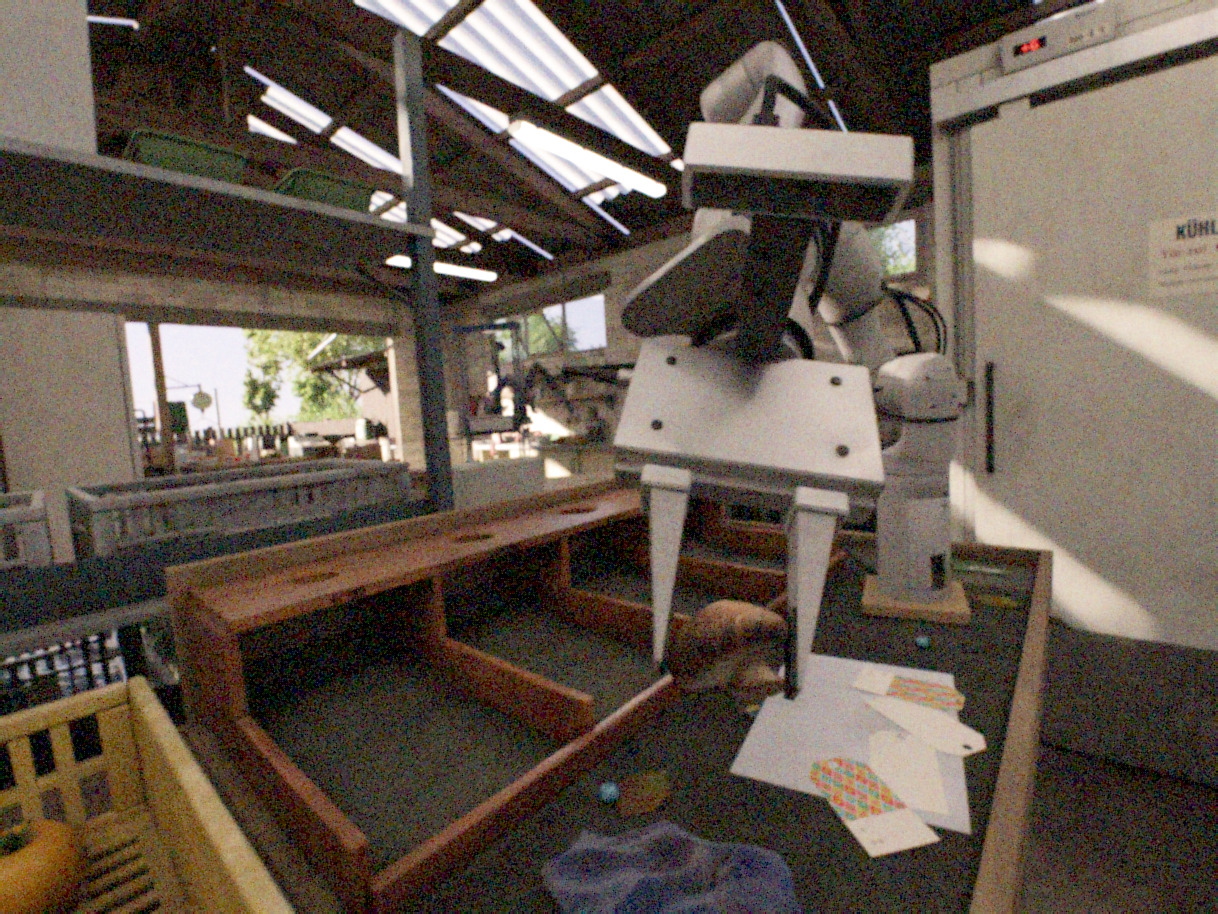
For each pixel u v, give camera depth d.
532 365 5.011
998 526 1.767
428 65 2.304
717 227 0.281
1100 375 1.560
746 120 0.507
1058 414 1.635
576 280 5.677
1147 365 1.490
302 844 0.369
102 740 0.390
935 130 1.819
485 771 0.454
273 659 0.608
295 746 0.492
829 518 0.237
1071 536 1.643
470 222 5.610
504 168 4.254
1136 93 1.439
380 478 0.961
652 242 5.025
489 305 6.646
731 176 0.218
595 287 5.518
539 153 4.378
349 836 0.319
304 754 0.484
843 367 0.296
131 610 0.573
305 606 0.498
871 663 0.598
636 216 5.080
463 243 5.858
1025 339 1.670
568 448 4.969
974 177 1.709
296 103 4.147
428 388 0.845
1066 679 1.681
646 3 3.008
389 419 8.550
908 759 0.433
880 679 0.559
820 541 0.230
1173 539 1.489
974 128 1.694
